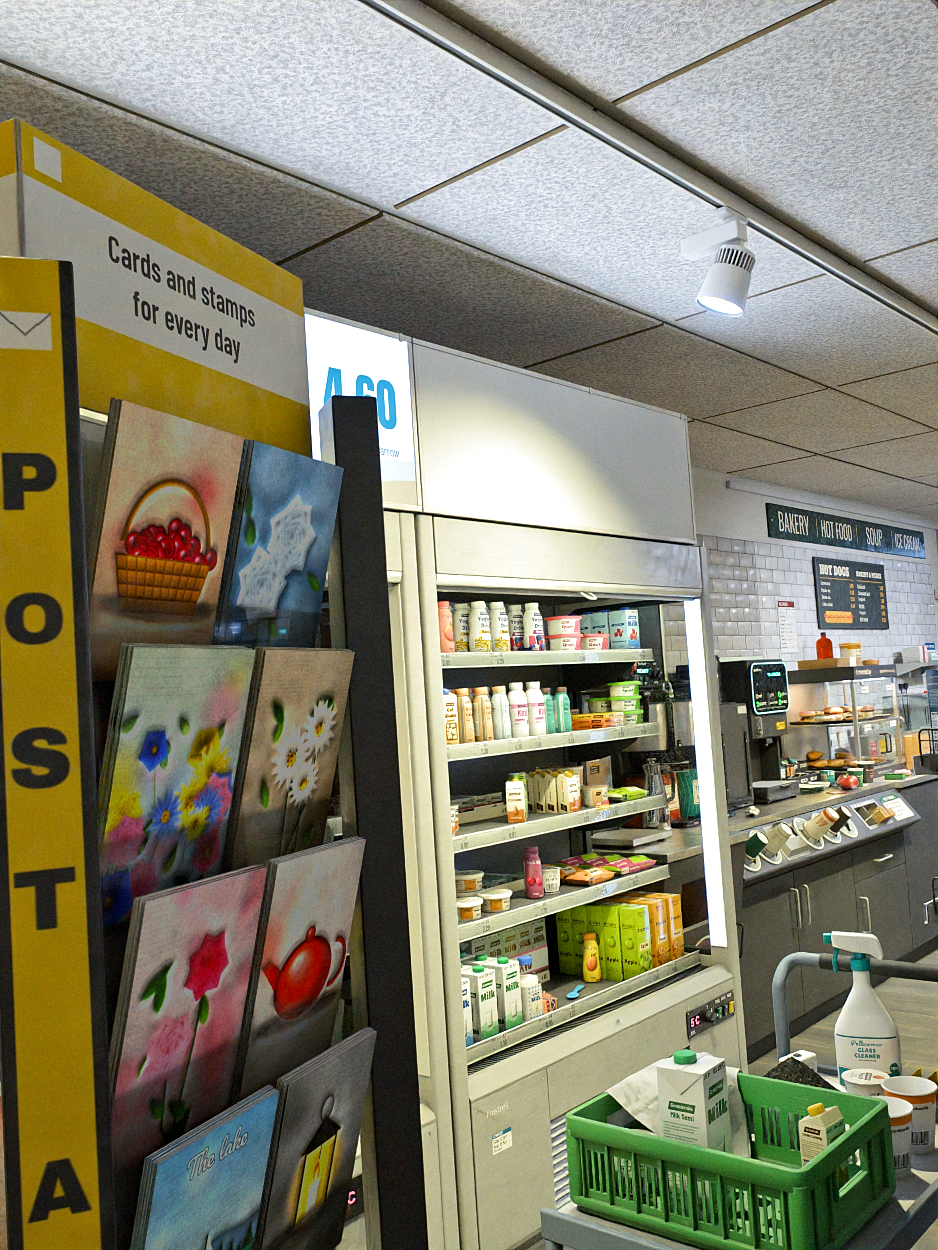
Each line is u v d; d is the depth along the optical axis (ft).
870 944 6.334
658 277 10.131
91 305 2.030
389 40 6.243
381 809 2.593
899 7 6.243
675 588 11.453
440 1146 8.214
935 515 27.280
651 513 11.173
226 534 2.208
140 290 2.157
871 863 17.622
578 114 6.974
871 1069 6.014
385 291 10.034
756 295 10.806
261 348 2.521
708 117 7.320
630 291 10.442
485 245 9.156
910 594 26.252
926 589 27.100
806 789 17.790
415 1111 2.563
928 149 7.978
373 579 2.632
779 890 15.238
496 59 6.381
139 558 1.996
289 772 2.367
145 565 2.014
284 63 6.398
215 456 2.137
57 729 1.709
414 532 8.611
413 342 8.742
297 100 6.796
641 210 8.682
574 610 13.006
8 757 1.681
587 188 8.239
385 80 6.641
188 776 2.058
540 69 6.695
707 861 11.774
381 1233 2.515
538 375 9.940
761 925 14.771
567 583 10.054
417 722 8.436
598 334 11.648
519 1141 8.869
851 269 10.157
